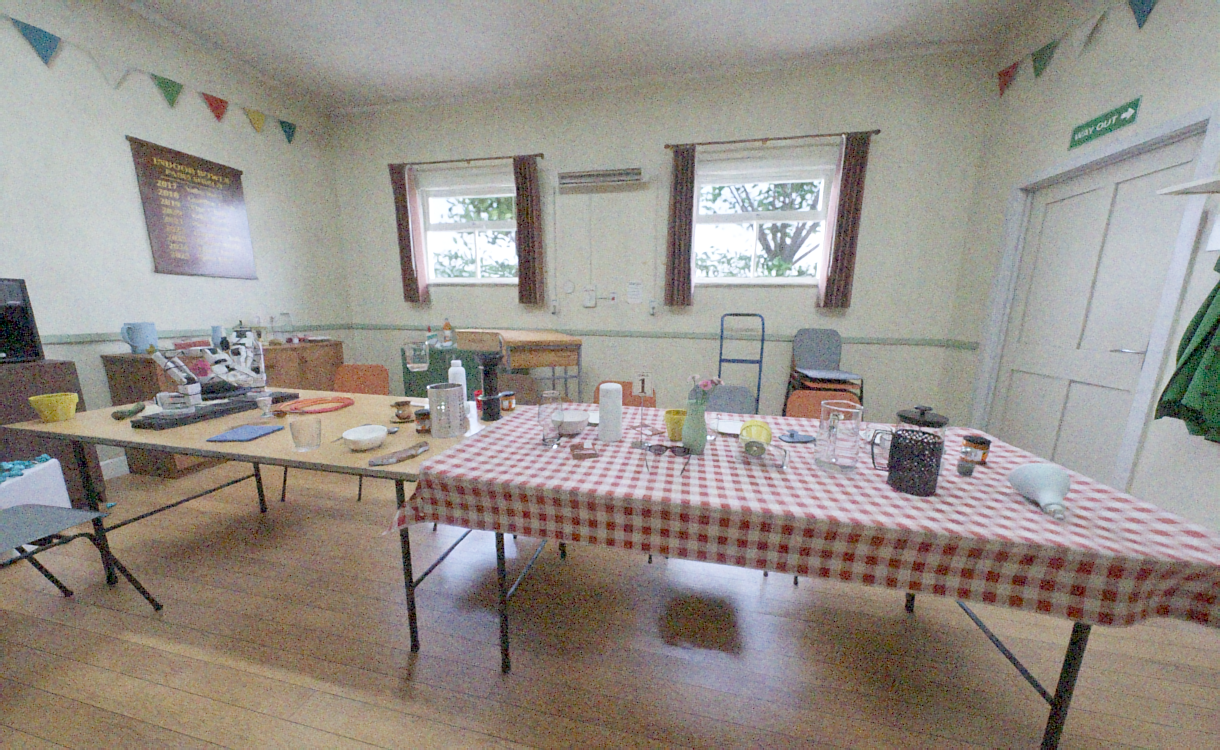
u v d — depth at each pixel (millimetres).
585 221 3449
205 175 2833
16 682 1128
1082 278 2079
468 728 1024
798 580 1608
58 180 2193
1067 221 2191
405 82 3262
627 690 1132
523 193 3395
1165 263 1717
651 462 1107
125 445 1226
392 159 3721
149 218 2553
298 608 1418
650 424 1473
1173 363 1613
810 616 1419
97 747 967
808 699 1114
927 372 3105
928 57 2749
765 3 2366
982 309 2681
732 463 1109
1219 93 1511
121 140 2425
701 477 1012
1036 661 1248
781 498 897
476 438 1247
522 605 1449
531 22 2554
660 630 1346
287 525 1949
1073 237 2152
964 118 2768
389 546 1792
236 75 3008
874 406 3231
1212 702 1124
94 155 2319
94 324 2352
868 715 1073
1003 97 2587
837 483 990
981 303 2693
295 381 3123
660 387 3579
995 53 2670
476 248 3755
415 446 1176
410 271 3751
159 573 1590
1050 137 2227
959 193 2853
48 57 2116
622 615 1409
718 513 831
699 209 3281
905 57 2775
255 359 1647
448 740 994
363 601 1457
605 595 1507
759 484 976
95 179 2328
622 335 3548
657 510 863
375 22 2576
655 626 1363
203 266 2848
